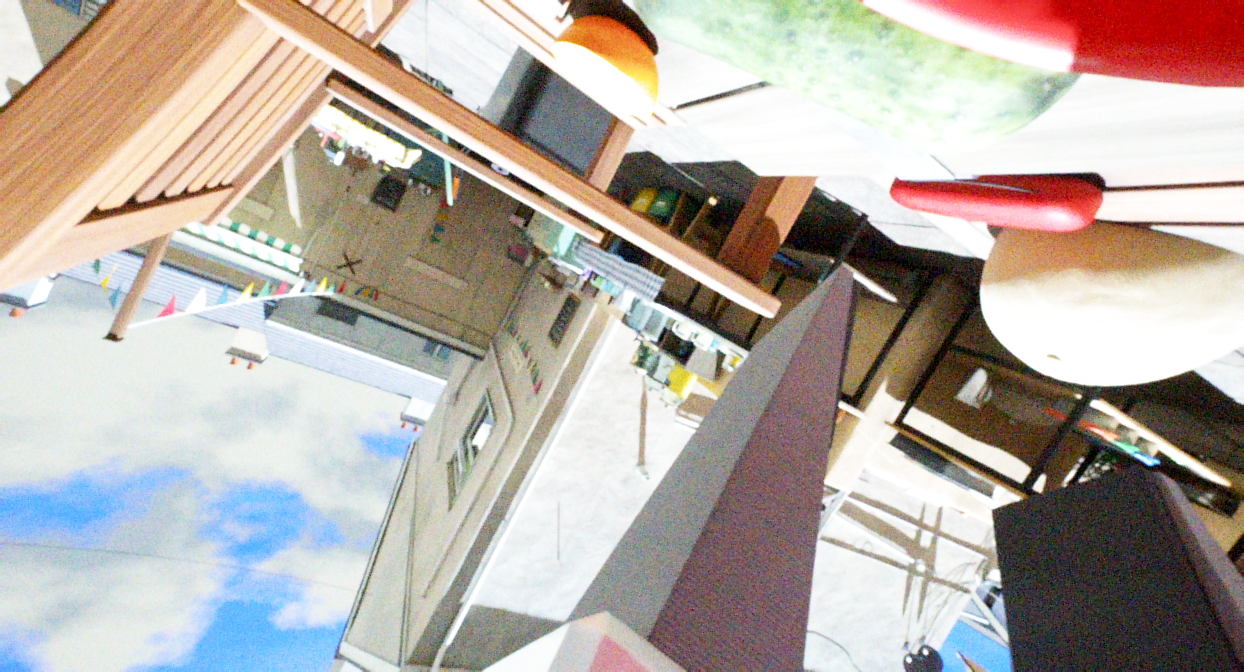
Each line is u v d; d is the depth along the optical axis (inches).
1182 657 2.34
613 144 40.81
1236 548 99.40
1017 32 2.07
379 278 326.32
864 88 6.35
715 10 6.56
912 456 91.50
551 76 54.60
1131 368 20.07
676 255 19.97
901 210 75.23
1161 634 2.43
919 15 2.17
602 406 242.40
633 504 264.36
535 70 54.34
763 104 12.83
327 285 318.06
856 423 96.37
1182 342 18.70
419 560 294.65
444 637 248.44
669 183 134.98
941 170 11.52
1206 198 15.68
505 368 306.17
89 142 13.43
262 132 28.63
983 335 100.43
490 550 243.85
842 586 337.03
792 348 2.31
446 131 16.93
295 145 292.92
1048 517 3.12
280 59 21.47
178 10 13.30
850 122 11.41
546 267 319.34
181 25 13.38
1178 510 2.73
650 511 2.31
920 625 374.95
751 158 16.92
